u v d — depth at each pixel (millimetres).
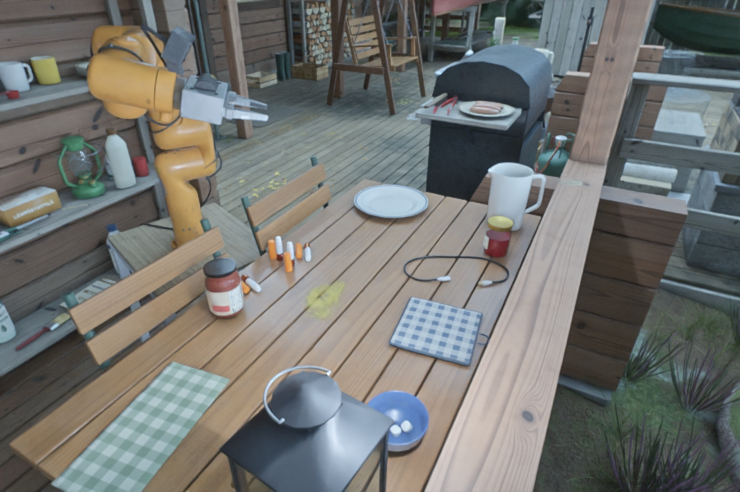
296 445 504
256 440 524
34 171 1889
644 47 4200
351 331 1038
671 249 1461
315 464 491
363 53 5236
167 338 1018
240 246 1506
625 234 1504
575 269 950
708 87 2022
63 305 2044
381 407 831
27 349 1830
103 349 971
